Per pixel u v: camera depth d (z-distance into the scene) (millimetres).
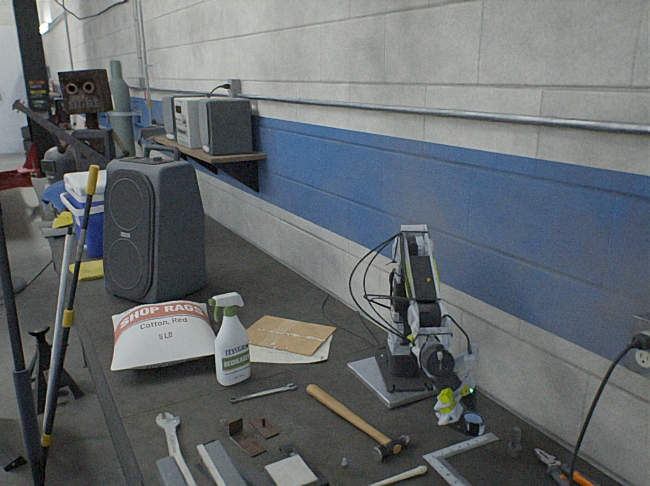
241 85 2765
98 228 2667
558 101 1217
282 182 2518
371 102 1826
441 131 1556
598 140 1149
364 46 1813
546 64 1230
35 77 6811
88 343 2392
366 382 1569
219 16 2882
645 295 1111
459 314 1606
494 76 1362
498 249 1436
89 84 3662
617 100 1101
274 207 2637
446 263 1622
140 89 4509
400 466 1258
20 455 2499
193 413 1459
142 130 3401
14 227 6423
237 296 1553
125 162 2120
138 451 1314
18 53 12161
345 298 2173
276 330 1910
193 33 3283
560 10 1180
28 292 4501
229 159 2540
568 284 1266
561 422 1343
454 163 1530
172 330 1685
